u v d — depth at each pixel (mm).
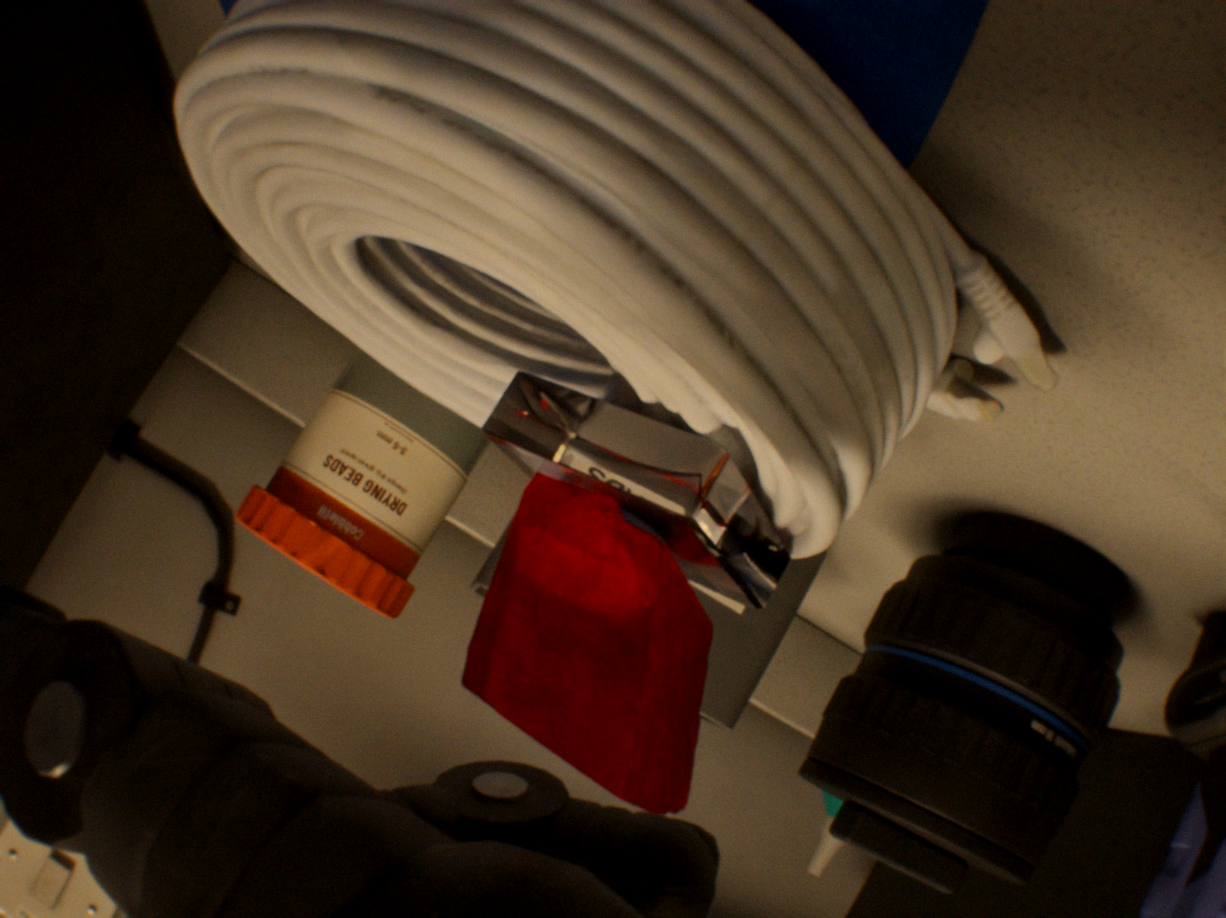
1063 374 187
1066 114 125
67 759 54
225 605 518
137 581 508
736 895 562
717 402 155
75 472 425
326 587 534
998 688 235
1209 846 192
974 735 231
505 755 543
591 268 128
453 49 117
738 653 368
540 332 234
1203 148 113
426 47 118
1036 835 229
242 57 131
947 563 264
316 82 126
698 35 122
